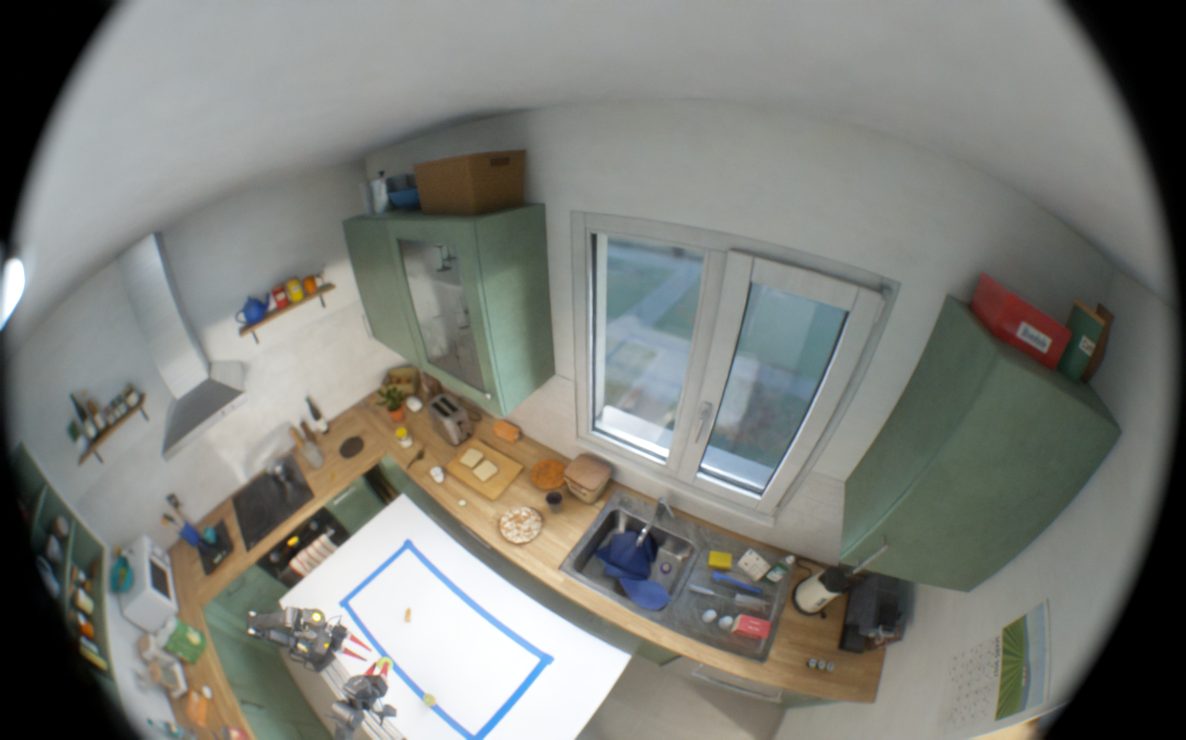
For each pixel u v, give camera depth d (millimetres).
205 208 807
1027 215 272
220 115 176
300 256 1440
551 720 709
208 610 612
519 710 735
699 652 886
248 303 1155
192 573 665
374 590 1066
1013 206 296
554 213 1076
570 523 1409
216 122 185
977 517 373
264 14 72
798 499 1052
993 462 330
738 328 905
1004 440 304
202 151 238
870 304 654
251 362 1300
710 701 1164
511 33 276
